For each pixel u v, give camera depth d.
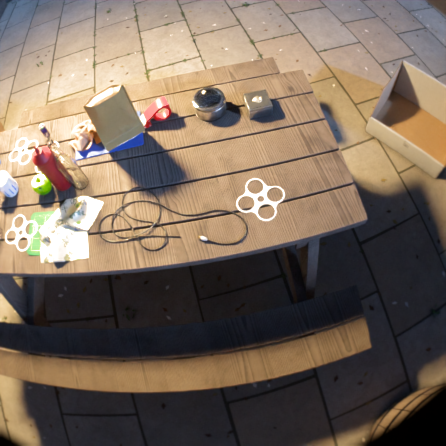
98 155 1.274
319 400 1.043
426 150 1.794
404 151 1.784
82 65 2.921
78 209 1.100
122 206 1.107
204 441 0.989
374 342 1.173
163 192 1.128
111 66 2.829
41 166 1.057
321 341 0.930
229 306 1.479
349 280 1.433
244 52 2.663
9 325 1.099
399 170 1.763
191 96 1.394
